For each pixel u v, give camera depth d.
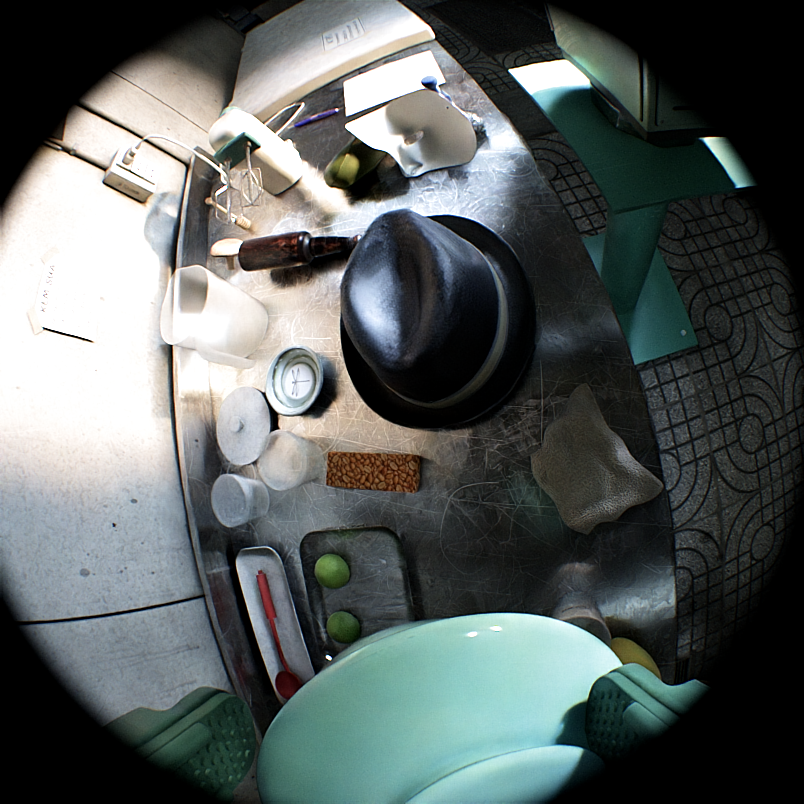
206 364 0.636
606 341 0.387
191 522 0.520
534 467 0.397
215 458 0.598
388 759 0.061
